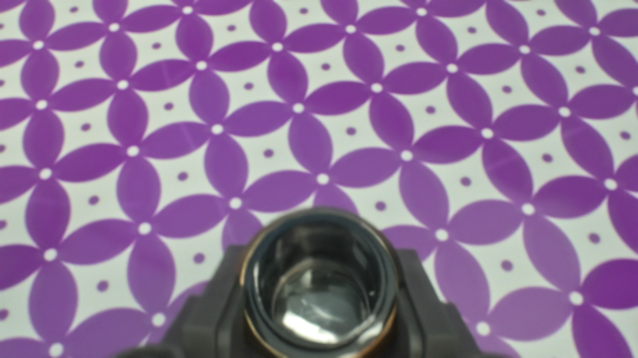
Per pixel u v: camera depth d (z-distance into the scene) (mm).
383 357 106
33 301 252
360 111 300
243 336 89
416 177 279
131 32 333
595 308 244
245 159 287
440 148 287
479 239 262
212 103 305
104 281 256
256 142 292
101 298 252
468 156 284
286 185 279
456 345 73
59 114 304
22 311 250
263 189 278
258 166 284
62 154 291
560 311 244
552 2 337
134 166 286
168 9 342
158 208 274
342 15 336
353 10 337
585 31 325
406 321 79
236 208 273
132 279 256
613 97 301
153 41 329
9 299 253
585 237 261
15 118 303
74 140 295
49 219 272
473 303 247
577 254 257
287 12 338
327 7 339
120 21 338
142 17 339
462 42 323
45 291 254
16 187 282
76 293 253
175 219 271
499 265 255
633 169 278
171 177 282
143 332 244
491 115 297
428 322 77
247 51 323
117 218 272
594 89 304
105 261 261
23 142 295
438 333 73
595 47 318
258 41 327
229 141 292
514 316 243
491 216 267
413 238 263
